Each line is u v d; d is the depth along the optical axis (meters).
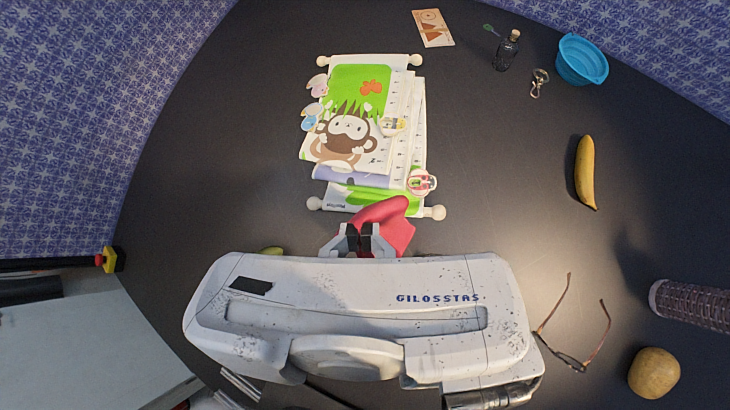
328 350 0.078
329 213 0.401
